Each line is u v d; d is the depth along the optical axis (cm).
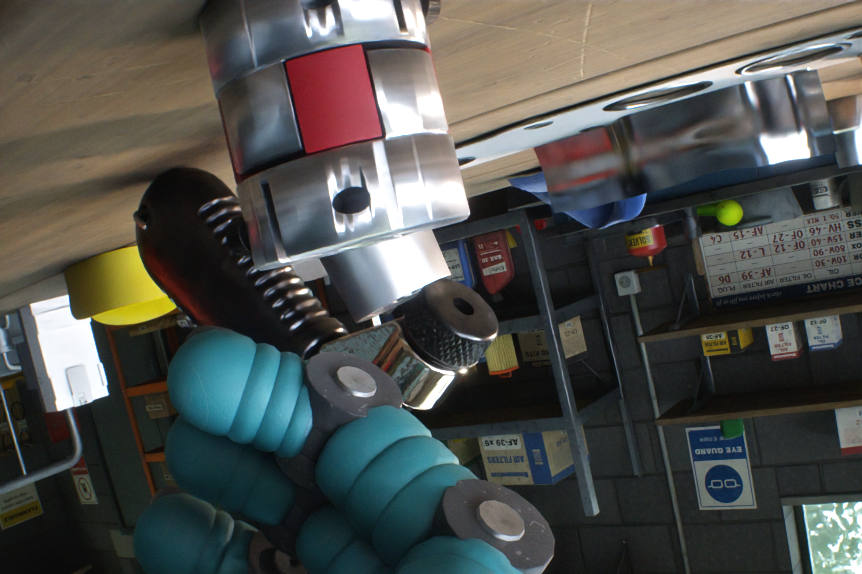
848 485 291.5
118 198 25.5
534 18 16.7
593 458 345.0
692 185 230.9
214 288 22.3
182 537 10.8
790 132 35.1
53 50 10.8
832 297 277.1
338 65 10.5
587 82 26.8
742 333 279.2
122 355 505.3
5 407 240.4
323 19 10.4
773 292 290.1
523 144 39.4
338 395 9.7
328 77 10.5
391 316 343.7
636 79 28.3
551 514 362.0
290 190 10.8
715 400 304.1
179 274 22.9
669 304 313.6
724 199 224.5
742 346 278.5
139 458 519.8
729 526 319.6
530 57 20.6
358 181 10.7
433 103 11.4
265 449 9.9
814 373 289.8
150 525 10.8
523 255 341.1
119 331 501.0
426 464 9.4
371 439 9.5
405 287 19.1
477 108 26.9
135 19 10.7
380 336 20.5
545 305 291.5
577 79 25.6
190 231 22.4
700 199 228.0
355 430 9.6
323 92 10.5
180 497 11.2
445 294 19.7
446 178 11.4
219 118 18.5
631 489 338.8
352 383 10.0
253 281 21.9
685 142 36.1
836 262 276.2
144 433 510.2
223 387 9.4
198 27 11.9
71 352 65.2
